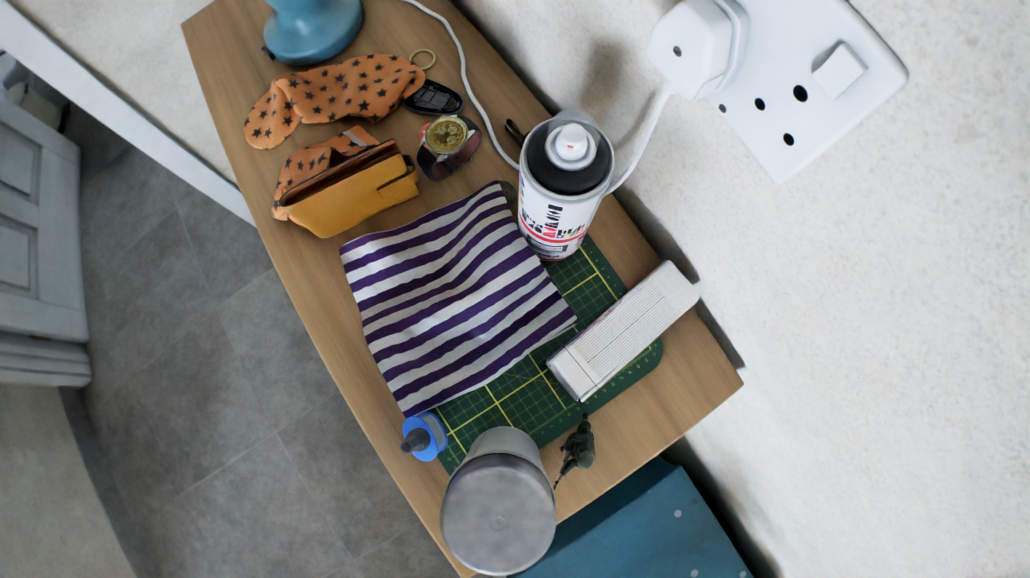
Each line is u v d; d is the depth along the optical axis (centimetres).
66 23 42.8
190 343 124.5
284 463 118.2
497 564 21.7
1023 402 14.5
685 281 41.8
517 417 41.8
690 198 36.3
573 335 43.3
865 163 18.8
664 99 26.8
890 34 13.6
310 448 119.2
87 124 141.8
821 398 33.3
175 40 60.4
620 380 42.5
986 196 13.2
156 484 115.5
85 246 130.9
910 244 18.5
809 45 17.0
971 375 17.6
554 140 29.2
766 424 45.6
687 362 43.1
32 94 120.0
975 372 17.3
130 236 131.5
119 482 115.0
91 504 100.5
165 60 62.2
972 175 13.4
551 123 29.4
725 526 87.5
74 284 122.4
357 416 42.0
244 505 115.4
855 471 32.9
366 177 38.1
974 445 18.8
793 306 31.1
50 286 110.0
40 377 98.5
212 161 91.3
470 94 48.1
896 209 18.4
